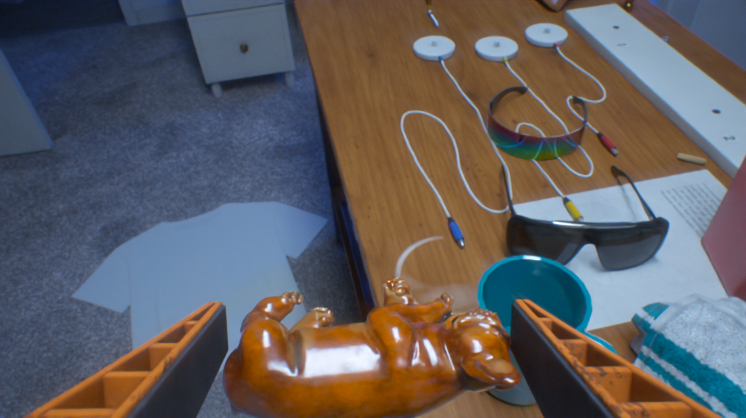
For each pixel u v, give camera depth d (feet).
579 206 1.977
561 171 2.119
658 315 1.440
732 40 6.152
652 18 2.992
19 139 6.958
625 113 2.372
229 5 6.883
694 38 2.816
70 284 5.516
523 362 0.489
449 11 3.155
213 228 5.984
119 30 9.603
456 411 1.451
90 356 4.907
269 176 6.586
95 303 5.317
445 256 1.837
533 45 2.831
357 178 2.141
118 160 6.939
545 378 0.428
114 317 5.202
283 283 5.399
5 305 5.359
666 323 1.395
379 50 2.862
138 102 7.895
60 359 4.897
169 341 0.442
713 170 2.086
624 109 2.394
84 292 5.425
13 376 4.793
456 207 2.002
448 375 0.487
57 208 6.341
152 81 8.300
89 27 9.745
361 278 4.391
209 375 0.469
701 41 2.791
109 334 5.067
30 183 6.688
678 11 6.027
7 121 6.765
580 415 0.357
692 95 2.345
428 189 2.078
